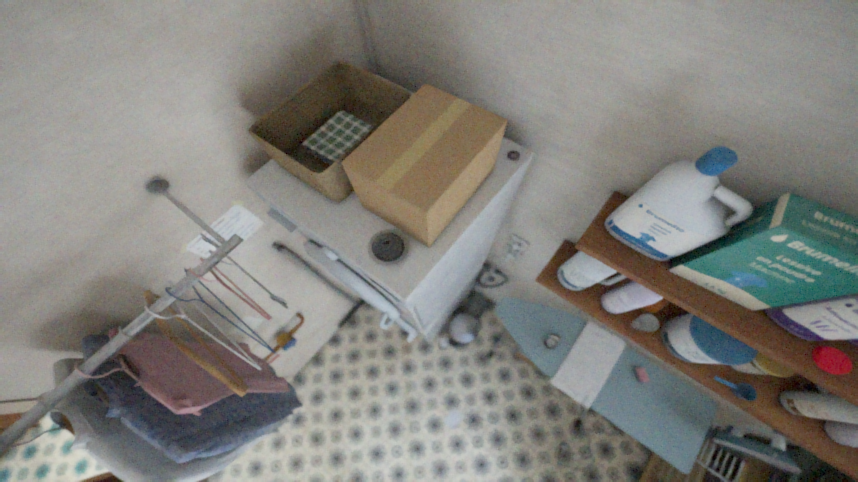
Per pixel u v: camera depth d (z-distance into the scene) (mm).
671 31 493
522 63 692
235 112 755
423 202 559
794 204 497
